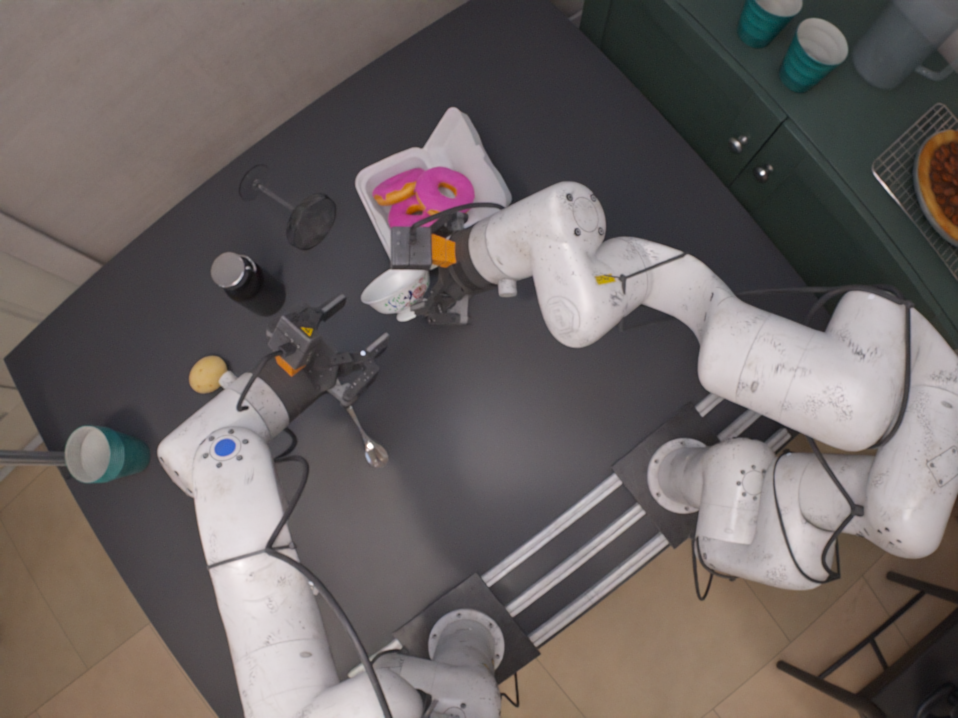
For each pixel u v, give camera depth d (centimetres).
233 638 49.9
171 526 109.3
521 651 102.9
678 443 106.2
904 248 97.7
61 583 175.9
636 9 115.1
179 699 170.7
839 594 171.7
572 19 186.5
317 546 108.5
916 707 124.0
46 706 170.1
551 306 60.3
